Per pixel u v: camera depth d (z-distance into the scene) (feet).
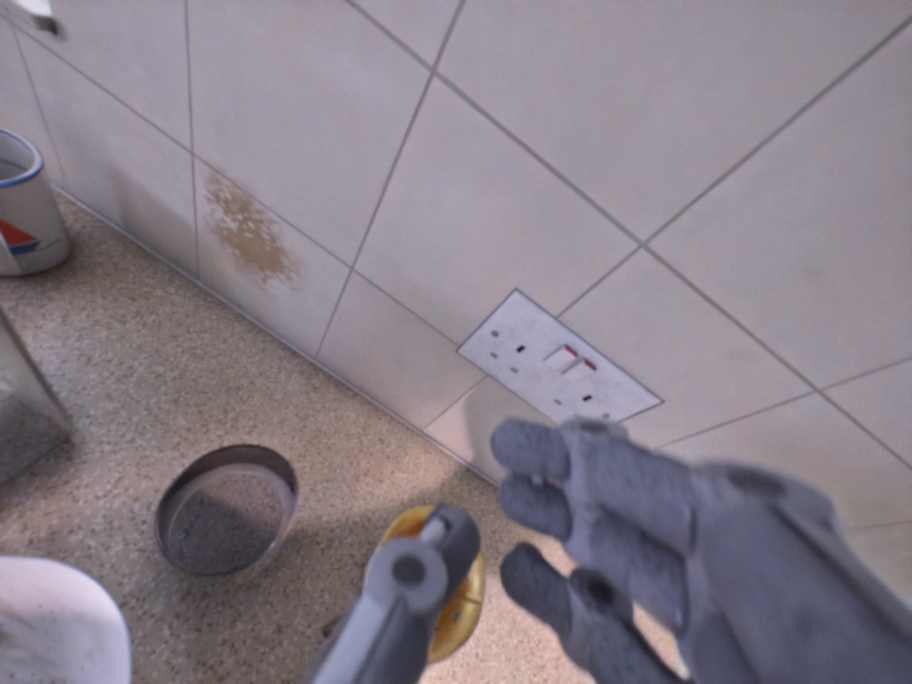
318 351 1.202
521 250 0.714
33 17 0.733
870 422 0.686
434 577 0.239
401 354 1.056
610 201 0.602
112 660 0.568
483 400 1.058
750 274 0.597
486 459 1.262
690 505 0.171
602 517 0.254
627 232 0.623
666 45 0.463
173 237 1.085
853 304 0.573
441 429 1.241
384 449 1.189
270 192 0.844
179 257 1.139
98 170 1.010
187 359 1.033
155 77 0.757
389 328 1.002
